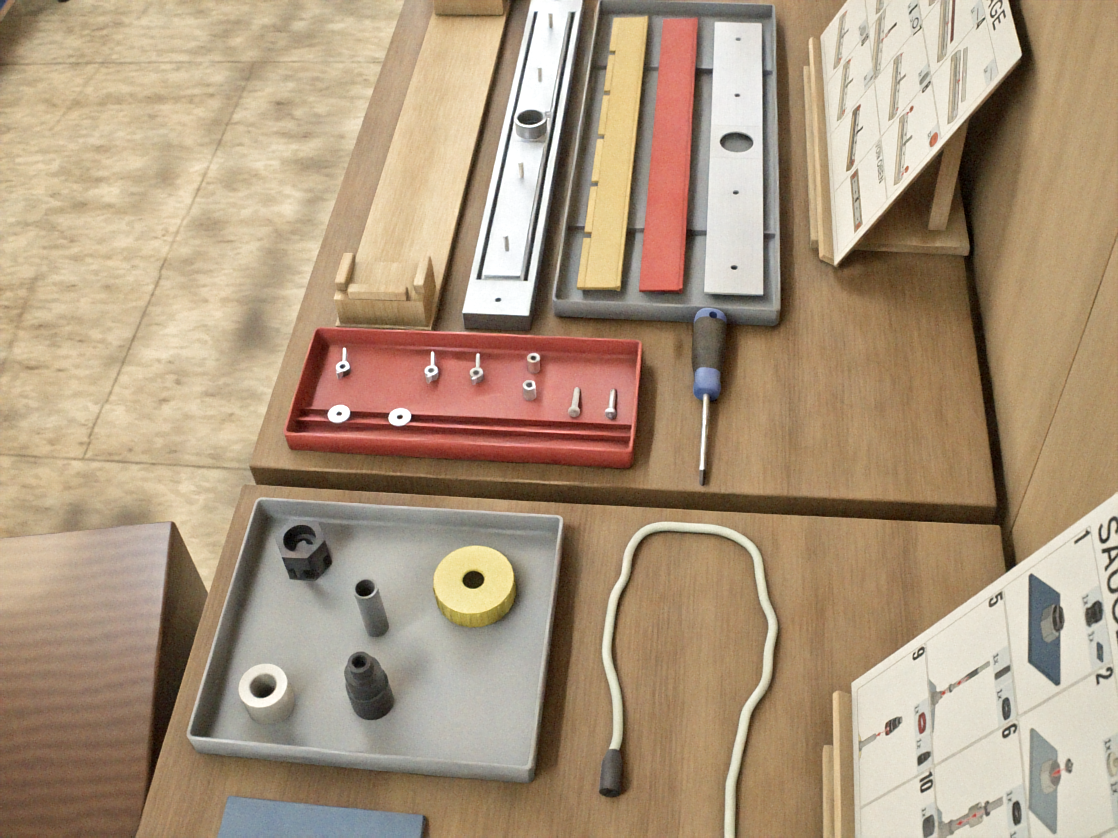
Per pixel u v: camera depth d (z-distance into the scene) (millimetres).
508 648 1076
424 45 1635
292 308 2570
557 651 1077
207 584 2154
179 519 2244
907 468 1183
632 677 1058
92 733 1080
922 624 1076
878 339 1288
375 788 1004
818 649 1066
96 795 1043
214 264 2666
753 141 1477
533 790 998
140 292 2623
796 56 1606
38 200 2837
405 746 1022
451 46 1630
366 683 1004
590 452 1183
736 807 981
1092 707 758
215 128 2971
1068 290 1005
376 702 1020
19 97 3106
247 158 2890
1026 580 862
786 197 1432
